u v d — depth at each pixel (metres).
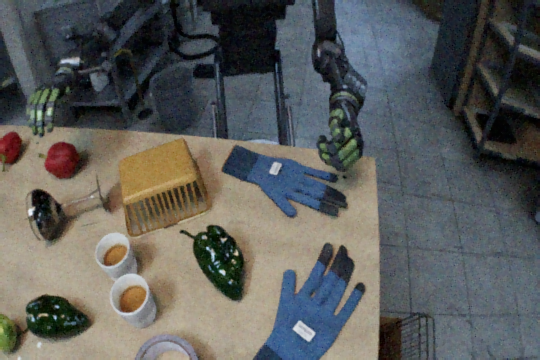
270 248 0.576
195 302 0.515
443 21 2.293
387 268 1.488
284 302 0.500
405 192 1.775
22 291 0.515
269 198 0.646
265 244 0.581
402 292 1.402
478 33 1.749
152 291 0.527
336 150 0.539
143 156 0.612
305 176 0.665
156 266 0.558
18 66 1.841
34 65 1.881
